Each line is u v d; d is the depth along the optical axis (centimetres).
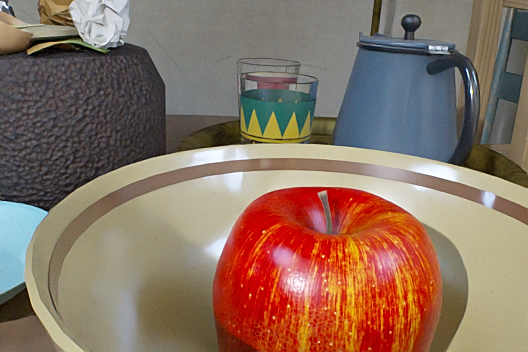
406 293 14.1
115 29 29.5
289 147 24.5
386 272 13.9
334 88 139.8
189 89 134.3
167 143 49.6
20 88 27.0
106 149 30.2
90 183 18.1
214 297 16.3
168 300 20.0
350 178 24.4
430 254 15.2
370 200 17.4
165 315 19.4
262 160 24.2
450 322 20.2
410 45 35.4
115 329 17.1
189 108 135.9
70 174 29.2
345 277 13.7
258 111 33.9
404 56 35.7
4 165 27.9
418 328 14.4
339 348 13.7
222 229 23.3
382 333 13.8
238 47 132.5
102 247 18.1
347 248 14.1
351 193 17.9
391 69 36.1
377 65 36.7
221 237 23.2
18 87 27.0
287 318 13.9
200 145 45.0
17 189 28.4
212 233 23.0
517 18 107.7
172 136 52.2
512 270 19.7
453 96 37.6
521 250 19.5
